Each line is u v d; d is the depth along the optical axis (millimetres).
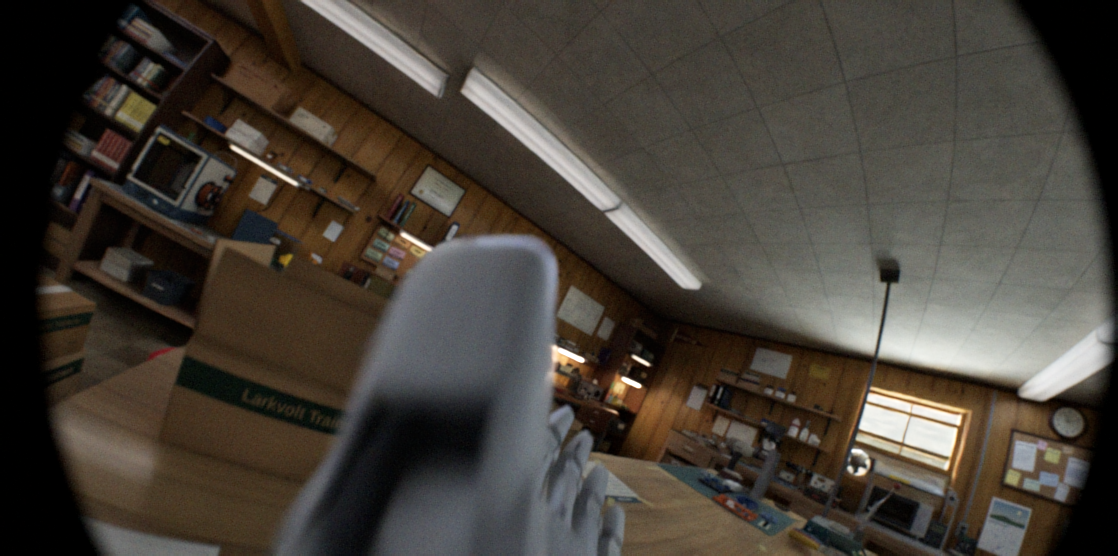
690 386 3642
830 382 2478
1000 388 1380
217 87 1380
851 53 591
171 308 1210
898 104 626
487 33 1079
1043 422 1077
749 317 2840
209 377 201
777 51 706
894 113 656
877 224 1065
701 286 2712
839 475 1087
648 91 1083
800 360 2792
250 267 203
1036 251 626
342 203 1940
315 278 413
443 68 1385
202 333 194
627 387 4315
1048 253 592
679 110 1105
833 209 1146
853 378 2333
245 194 1661
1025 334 926
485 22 1025
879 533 1309
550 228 3081
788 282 1901
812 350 2718
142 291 1110
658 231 2149
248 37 1412
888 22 468
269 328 226
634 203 1945
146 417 176
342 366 273
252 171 1662
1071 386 889
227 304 200
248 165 1639
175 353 280
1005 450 1223
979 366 1386
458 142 2131
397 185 2321
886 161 806
